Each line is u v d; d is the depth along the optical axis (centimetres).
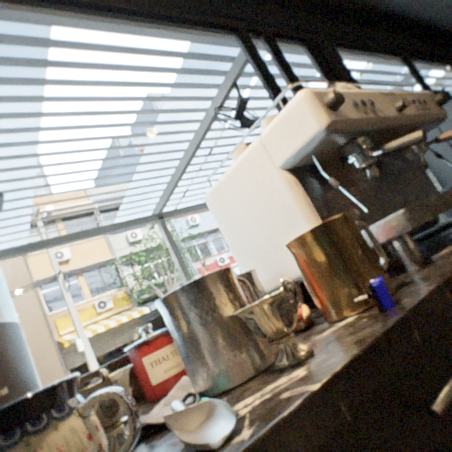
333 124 79.5
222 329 49.0
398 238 75.7
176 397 57.1
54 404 27.2
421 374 45.3
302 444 28.5
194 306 49.8
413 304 44.5
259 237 100.9
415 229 150.6
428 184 127.3
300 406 29.9
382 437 37.8
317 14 244.8
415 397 42.9
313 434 29.4
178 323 50.6
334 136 83.0
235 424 32.4
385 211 104.6
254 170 96.7
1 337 52.5
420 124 111.2
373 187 107.2
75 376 29.8
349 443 35.5
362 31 279.2
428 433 41.4
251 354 48.8
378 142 107.4
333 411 31.3
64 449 25.7
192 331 49.4
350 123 83.9
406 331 41.1
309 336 58.3
